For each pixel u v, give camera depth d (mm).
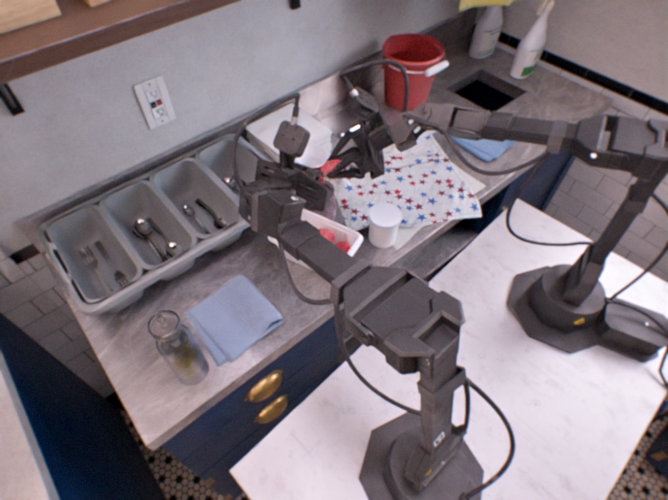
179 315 918
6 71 555
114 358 861
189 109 1072
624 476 1517
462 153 1221
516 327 925
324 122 1319
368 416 817
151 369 845
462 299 969
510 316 941
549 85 1420
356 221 1070
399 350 431
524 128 687
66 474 835
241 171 1166
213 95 1092
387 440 782
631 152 602
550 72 1468
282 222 591
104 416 1401
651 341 841
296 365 1014
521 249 1052
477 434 793
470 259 1037
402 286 528
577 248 1051
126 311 926
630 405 820
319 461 771
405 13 1362
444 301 467
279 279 969
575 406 821
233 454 1117
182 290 956
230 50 1045
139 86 949
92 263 990
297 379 1079
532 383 850
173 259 890
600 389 840
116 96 936
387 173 1173
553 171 1494
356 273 523
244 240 1041
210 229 1060
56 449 865
